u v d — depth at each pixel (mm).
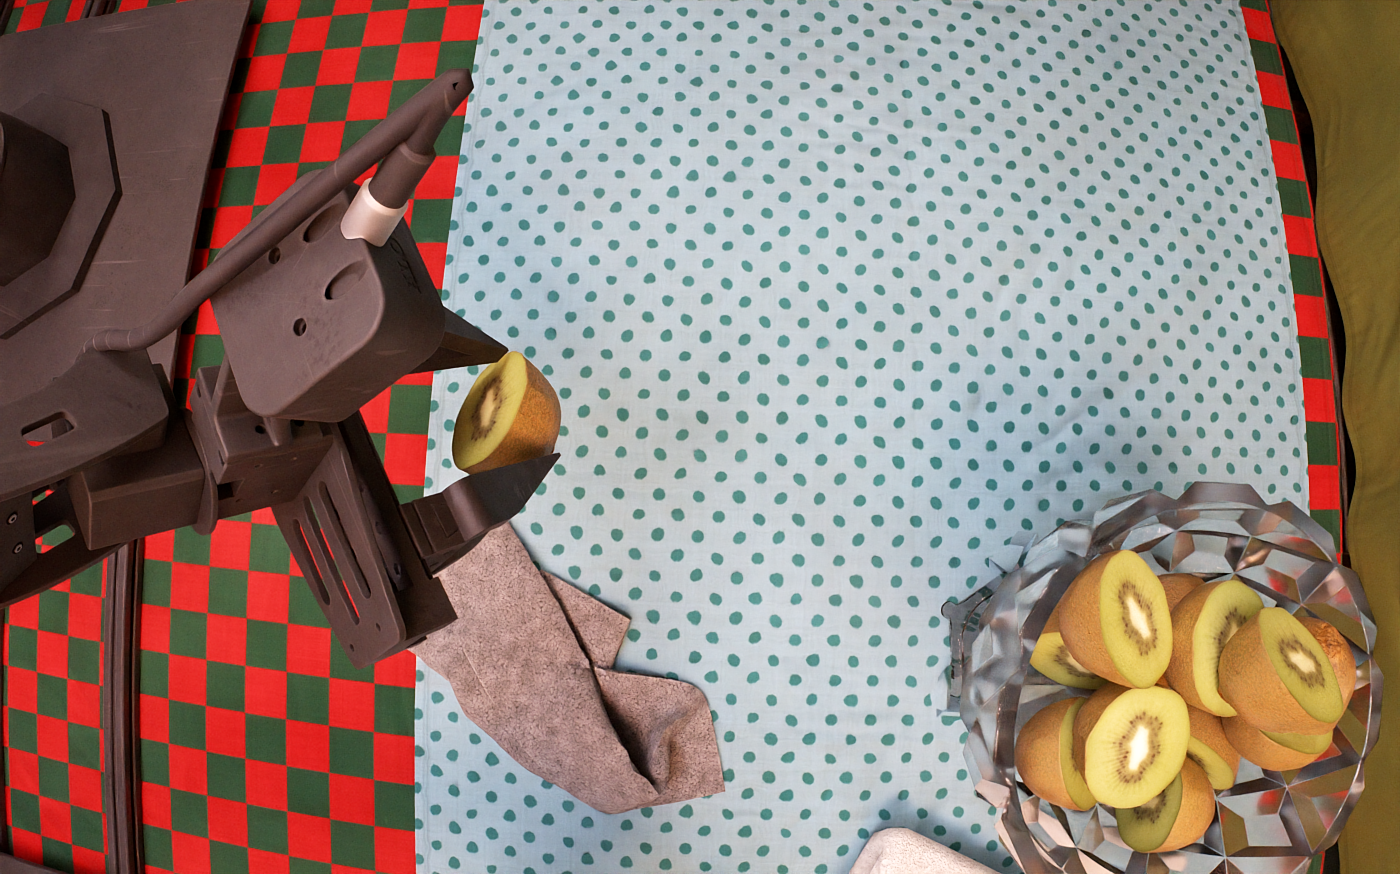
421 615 222
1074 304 505
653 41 534
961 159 520
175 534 487
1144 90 529
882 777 464
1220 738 305
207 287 154
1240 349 501
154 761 465
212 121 502
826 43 533
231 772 465
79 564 187
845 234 512
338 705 472
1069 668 337
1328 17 480
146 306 483
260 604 481
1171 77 531
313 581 237
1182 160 521
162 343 479
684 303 506
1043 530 484
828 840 459
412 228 516
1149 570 291
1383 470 460
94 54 515
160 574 483
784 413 496
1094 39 535
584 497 489
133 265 488
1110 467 490
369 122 528
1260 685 239
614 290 508
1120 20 538
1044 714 327
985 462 491
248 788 463
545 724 438
